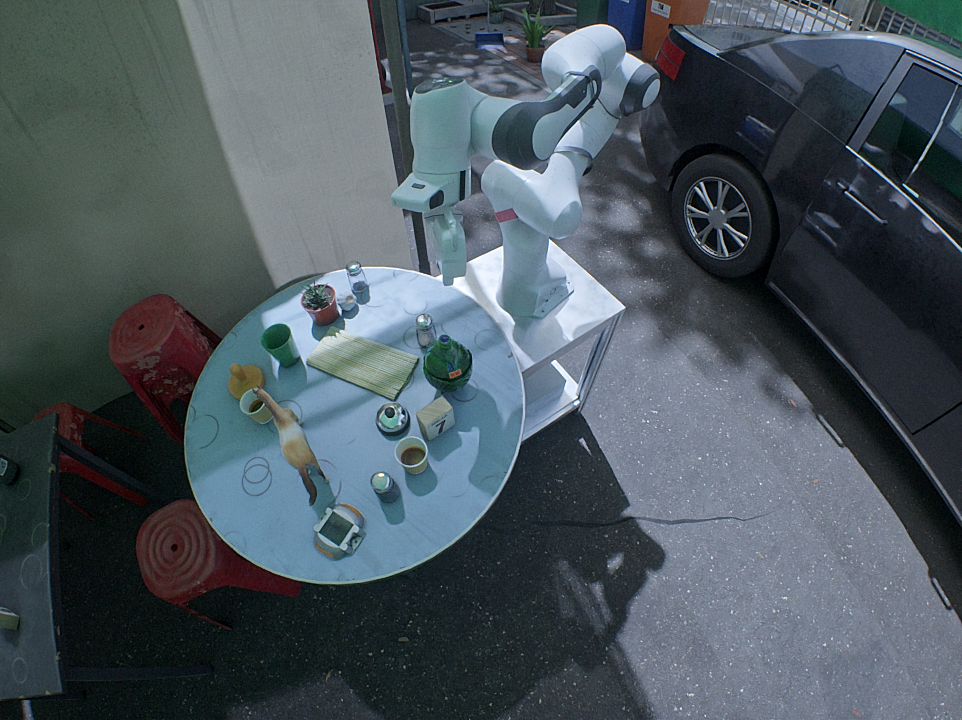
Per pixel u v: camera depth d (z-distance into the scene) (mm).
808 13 2643
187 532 1034
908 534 1243
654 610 1253
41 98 811
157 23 857
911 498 1328
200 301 1630
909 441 1256
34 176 943
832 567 1238
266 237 1584
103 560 1353
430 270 2097
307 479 737
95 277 1310
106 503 1497
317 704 1113
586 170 917
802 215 1438
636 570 1338
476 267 1264
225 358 1015
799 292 1597
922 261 1026
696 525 1407
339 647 1228
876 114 1029
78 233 1159
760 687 1042
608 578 1332
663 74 1875
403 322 1056
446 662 1200
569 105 588
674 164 2028
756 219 1673
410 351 1007
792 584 1232
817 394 1673
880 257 1175
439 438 881
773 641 1127
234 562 1062
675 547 1370
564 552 1395
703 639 1174
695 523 1412
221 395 954
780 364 1778
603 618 1255
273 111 1223
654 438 1618
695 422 1645
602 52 652
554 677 1156
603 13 4260
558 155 851
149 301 1298
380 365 979
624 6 3817
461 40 4369
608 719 1059
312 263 1783
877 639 1037
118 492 1388
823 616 1140
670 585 1296
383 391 936
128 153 1086
